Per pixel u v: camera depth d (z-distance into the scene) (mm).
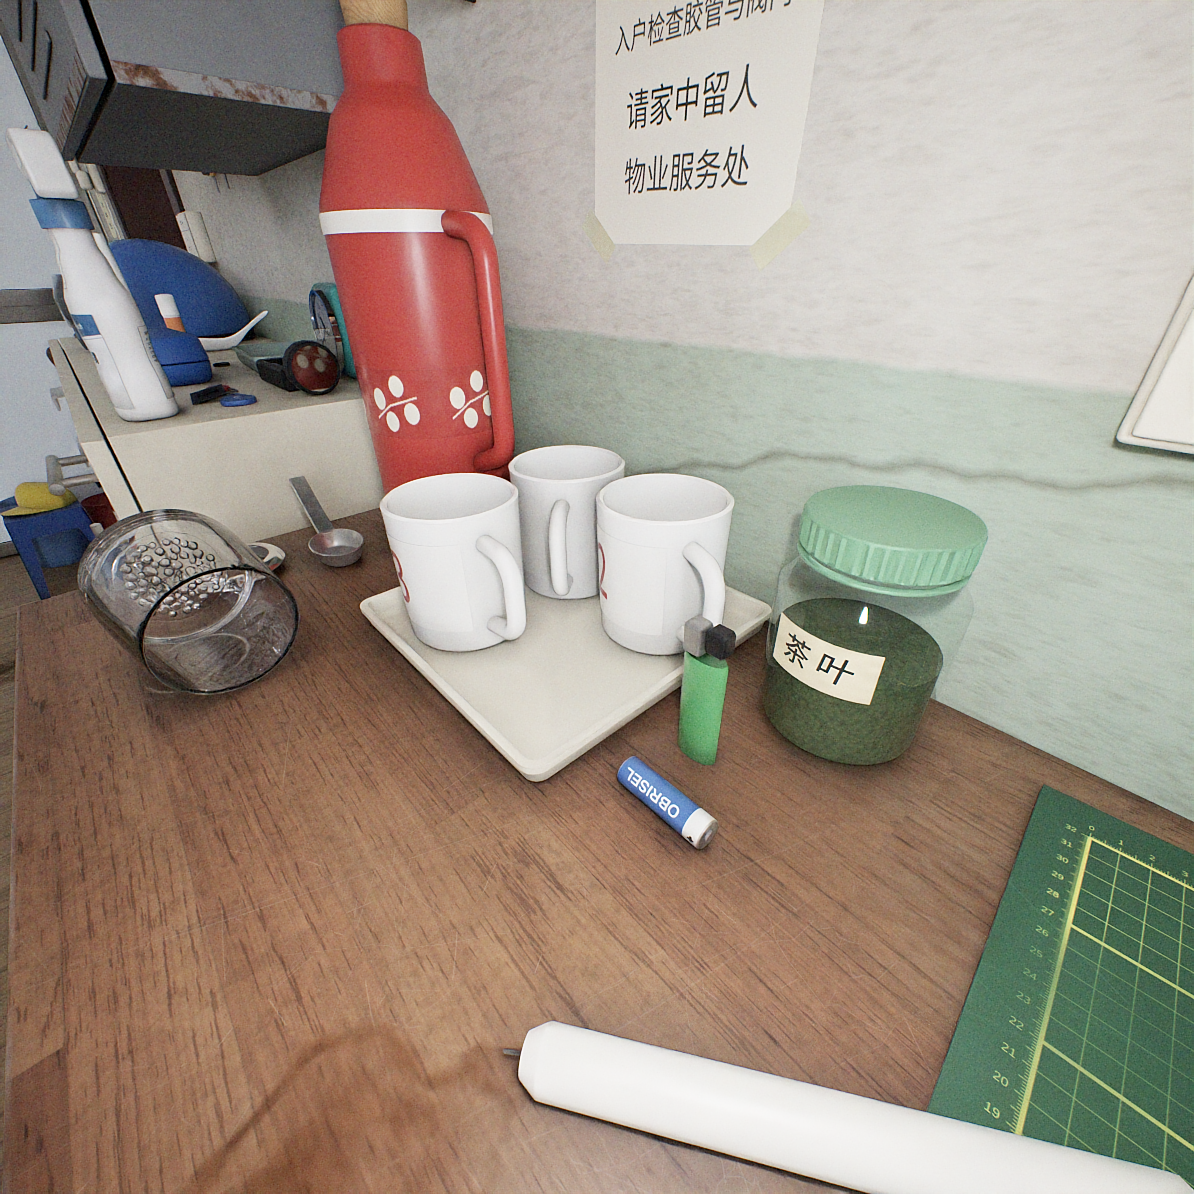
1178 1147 152
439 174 356
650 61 303
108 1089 168
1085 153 198
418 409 414
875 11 226
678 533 293
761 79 266
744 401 337
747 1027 179
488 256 346
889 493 256
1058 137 201
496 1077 168
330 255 385
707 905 214
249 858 233
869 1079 168
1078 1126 156
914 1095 164
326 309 603
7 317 2107
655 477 357
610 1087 152
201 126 511
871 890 218
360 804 256
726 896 217
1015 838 237
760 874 224
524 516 374
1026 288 222
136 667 346
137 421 486
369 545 493
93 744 290
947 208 232
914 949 199
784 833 240
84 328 442
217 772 273
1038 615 261
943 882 220
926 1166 136
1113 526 229
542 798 257
